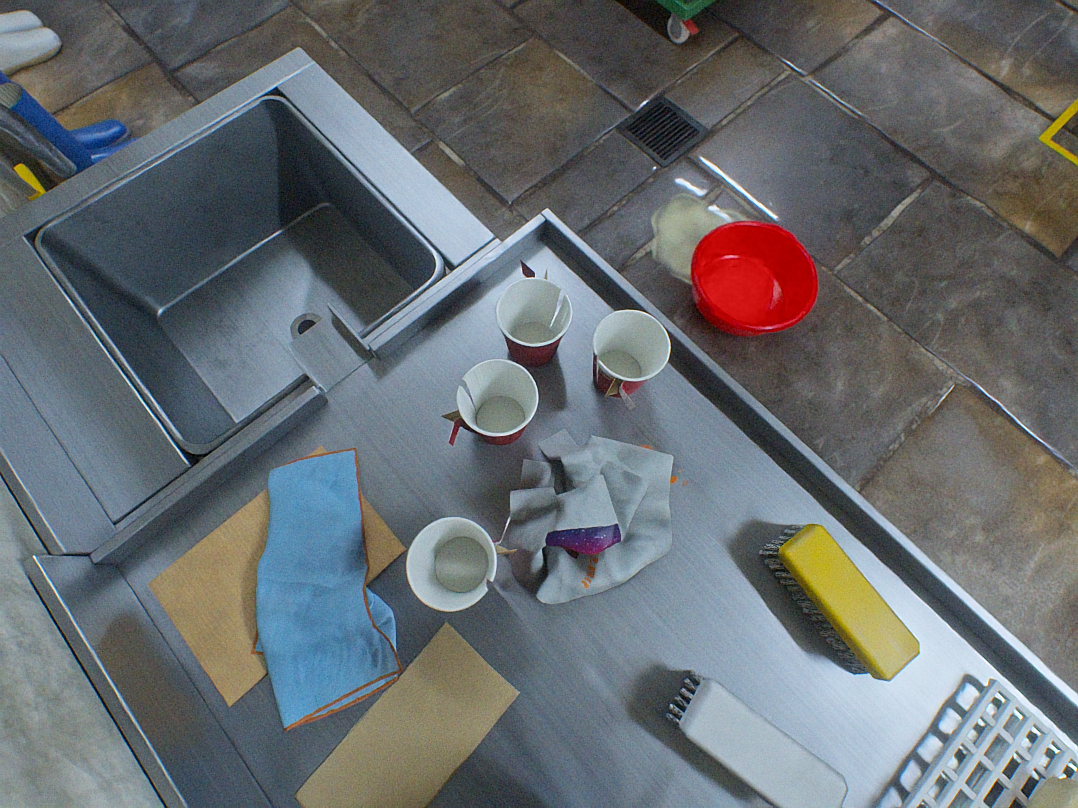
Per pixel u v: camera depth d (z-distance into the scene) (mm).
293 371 993
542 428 657
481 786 536
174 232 928
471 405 622
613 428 659
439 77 2010
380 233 950
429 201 809
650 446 653
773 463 649
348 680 562
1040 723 546
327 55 2033
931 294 1754
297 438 646
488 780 538
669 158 1911
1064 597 1457
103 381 706
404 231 810
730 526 624
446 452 645
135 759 463
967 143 1963
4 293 744
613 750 548
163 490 662
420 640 578
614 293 707
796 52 2091
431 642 575
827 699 568
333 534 583
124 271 916
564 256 737
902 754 553
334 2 2124
